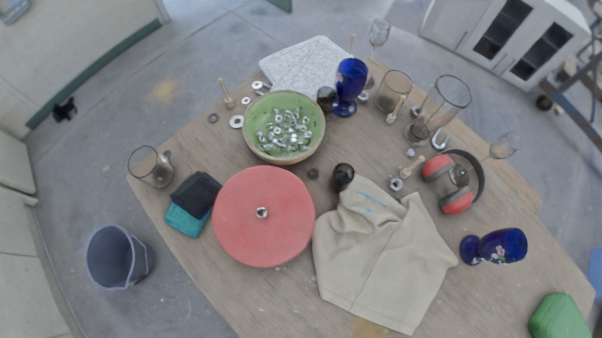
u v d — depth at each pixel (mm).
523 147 1409
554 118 1519
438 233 512
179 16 1976
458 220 523
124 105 1580
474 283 462
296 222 446
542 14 1070
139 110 1556
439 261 472
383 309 452
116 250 1111
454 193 529
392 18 1915
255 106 578
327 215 529
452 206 479
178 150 605
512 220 514
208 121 637
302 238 435
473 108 1535
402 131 619
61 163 1404
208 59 1721
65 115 1531
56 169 1386
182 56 1748
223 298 469
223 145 609
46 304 838
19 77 1209
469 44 1629
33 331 660
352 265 488
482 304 440
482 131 1460
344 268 488
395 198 550
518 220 513
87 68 1643
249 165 587
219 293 473
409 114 640
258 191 470
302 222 447
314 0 2009
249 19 1903
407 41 1793
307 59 677
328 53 681
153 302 1083
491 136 1445
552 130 1470
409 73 1650
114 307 1057
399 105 558
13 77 1168
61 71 1476
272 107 617
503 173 863
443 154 573
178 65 1710
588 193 1244
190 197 525
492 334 408
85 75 1667
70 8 1228
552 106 1570
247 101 660
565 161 1358
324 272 475
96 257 972
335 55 671
